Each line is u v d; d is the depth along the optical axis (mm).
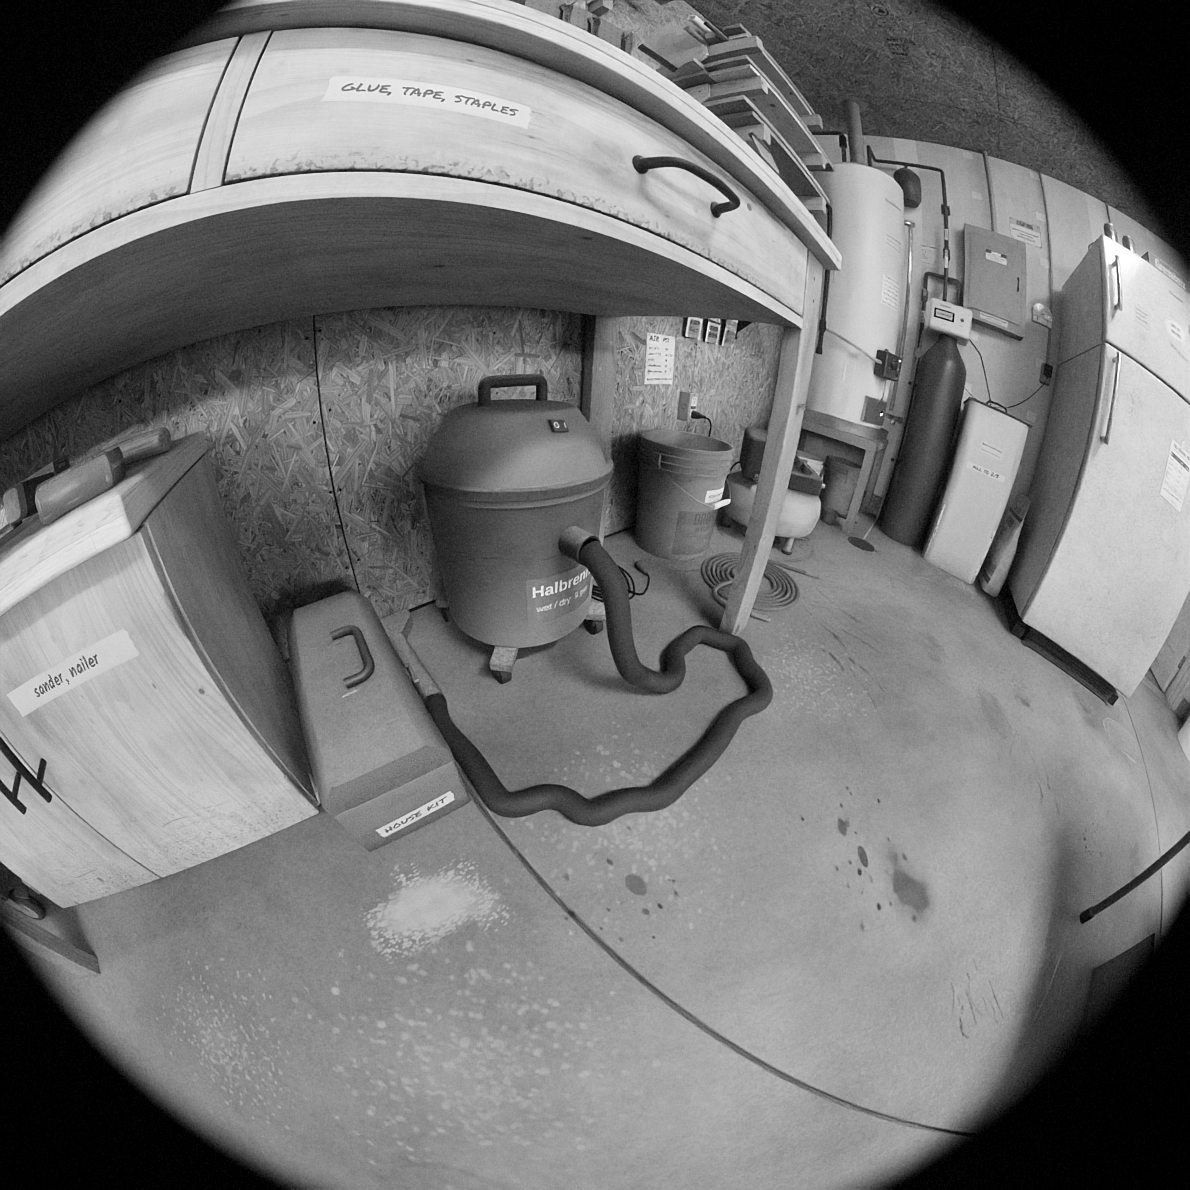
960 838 394
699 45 329
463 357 740
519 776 586
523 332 801
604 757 628
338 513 717
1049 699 618
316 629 572
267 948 245
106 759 153
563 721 691
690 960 334
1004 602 1099
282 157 74
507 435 546
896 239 886
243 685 330
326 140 82
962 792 475
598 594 1044
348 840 439
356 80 59
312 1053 134
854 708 710
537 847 482
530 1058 212
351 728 421
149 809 196
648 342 1067
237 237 107
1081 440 523
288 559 663
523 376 617
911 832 440
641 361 1089
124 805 167
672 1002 289
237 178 65
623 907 407
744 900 403
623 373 1066
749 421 1710
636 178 216
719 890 422
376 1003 238
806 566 1260
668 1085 175
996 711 634
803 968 294
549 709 714
